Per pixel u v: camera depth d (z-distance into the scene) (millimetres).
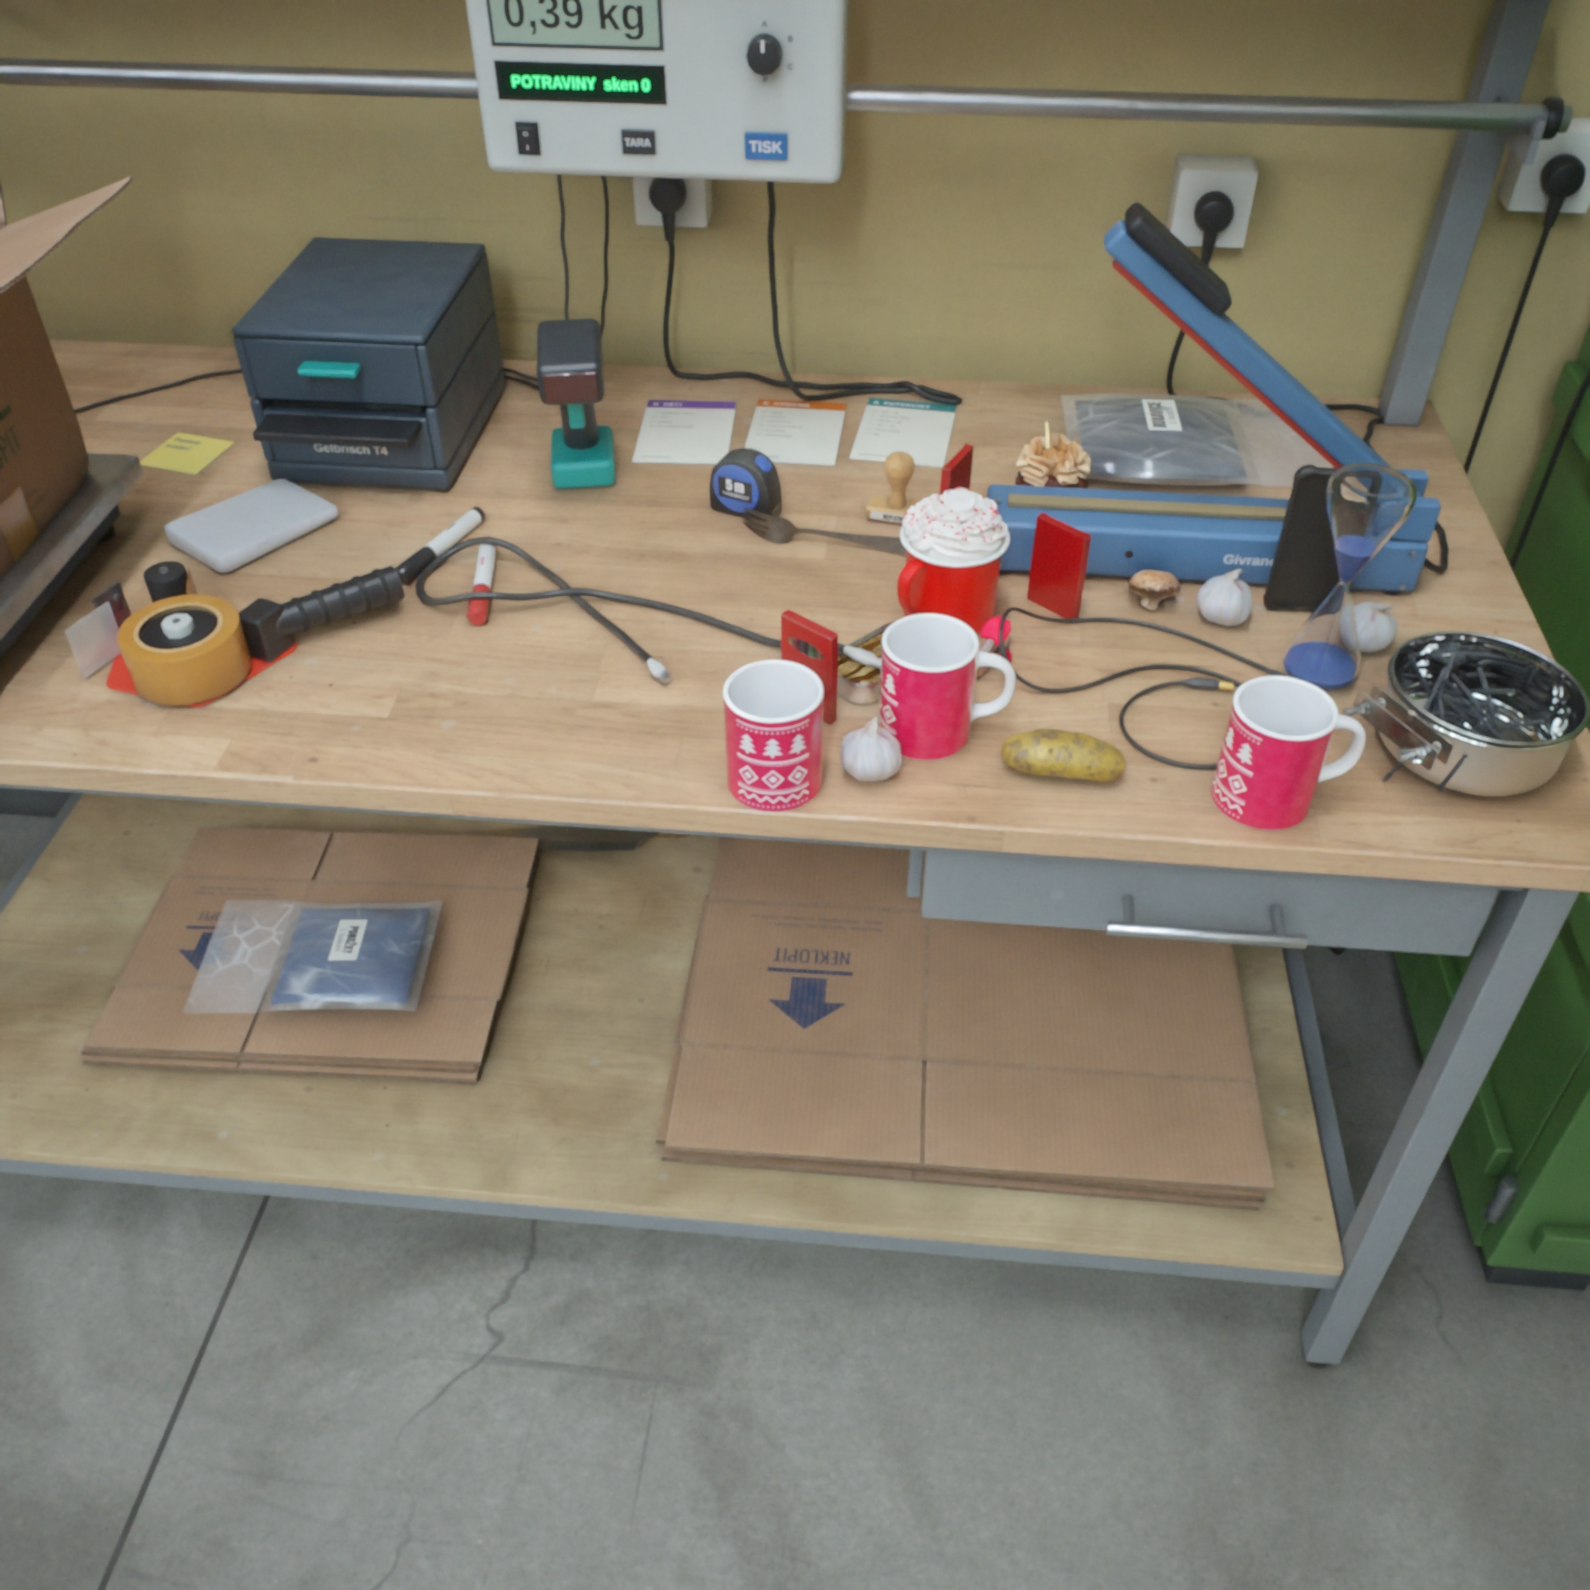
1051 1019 1838
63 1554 1613
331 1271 1867
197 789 1251
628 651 1369
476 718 1295
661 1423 1721
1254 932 1254
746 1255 1884
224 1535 1627
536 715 1298
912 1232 1668
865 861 2048
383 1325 1813
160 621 1319
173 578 1361
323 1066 1815
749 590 1444
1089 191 1650
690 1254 1885
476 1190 1703
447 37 1608
